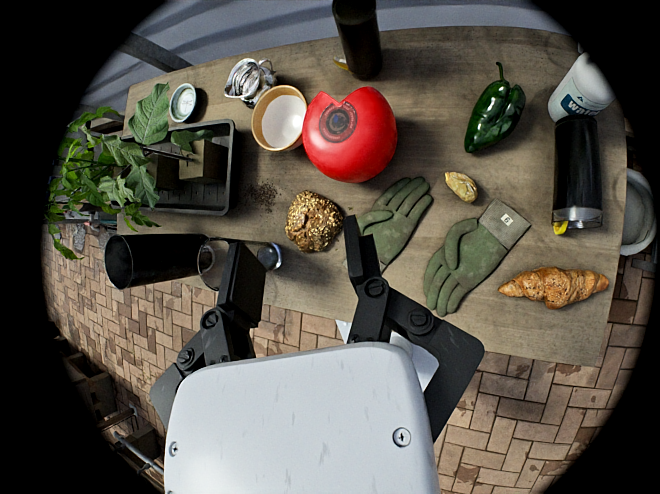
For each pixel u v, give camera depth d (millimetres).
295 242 522
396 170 471
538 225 404
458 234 430
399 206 466
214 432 85
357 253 124
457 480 1307
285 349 1595
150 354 2050
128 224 552
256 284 156
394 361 89
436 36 430
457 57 423
